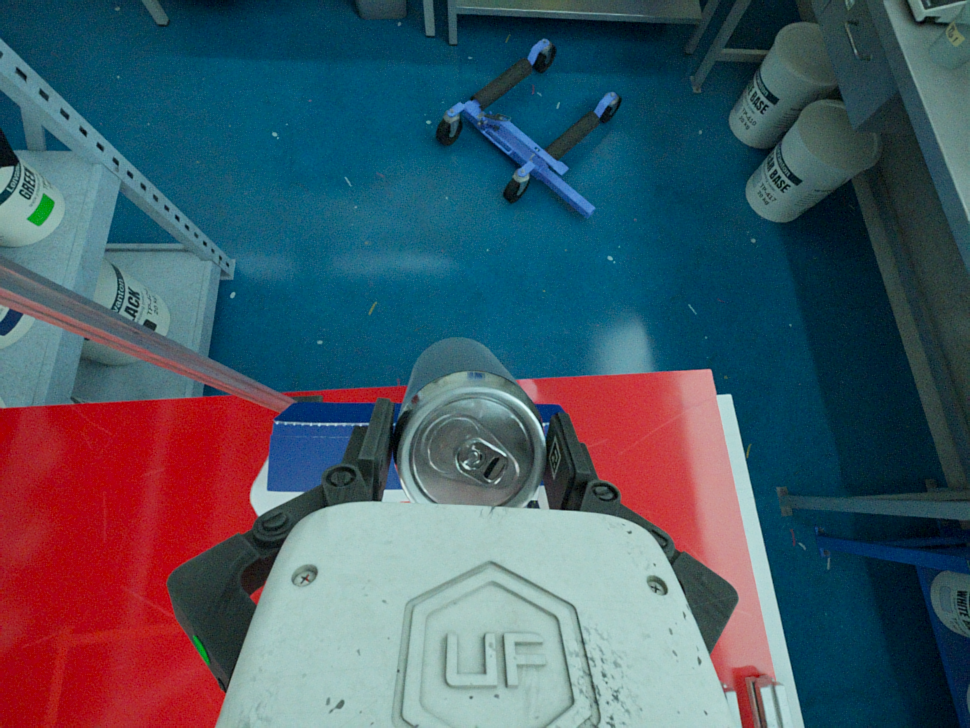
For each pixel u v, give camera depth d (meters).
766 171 1.829
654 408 0.822
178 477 0.725
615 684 0.086
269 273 1.696
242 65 1.963
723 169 2.010
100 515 0.701
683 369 1.718
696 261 1.861
